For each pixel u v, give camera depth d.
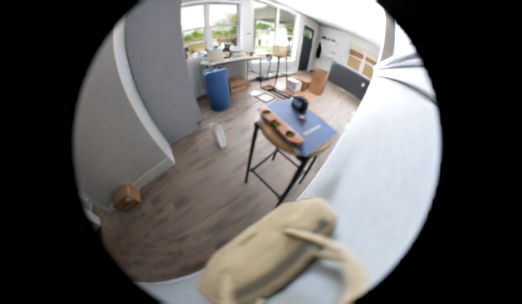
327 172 0.677
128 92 0.408
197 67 1.663
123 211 0.505
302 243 0.108
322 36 2.771
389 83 0.187
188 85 1.008
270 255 0.101
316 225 0.124
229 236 0.703
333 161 0.754
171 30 0.453
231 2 0.952
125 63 0.294
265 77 2.643
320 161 1.183
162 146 0.949
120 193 0.504
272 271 0.083
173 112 1.067
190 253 0.541
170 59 0.675
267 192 0.969
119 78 0.257
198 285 0.055
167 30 0.424
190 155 1.187
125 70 0.320
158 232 0.582
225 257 0.120
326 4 0.693
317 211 0.137
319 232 0.117
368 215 0.085
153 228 0.589
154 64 0.583
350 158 0.377
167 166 1.028
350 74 2.555
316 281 0.050
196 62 1.578
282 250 0.105
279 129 0.386
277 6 1.400
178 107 1.080
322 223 0.125
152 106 0.826
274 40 2.311
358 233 0.076
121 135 0.472
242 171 1.097
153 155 0.837
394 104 0.135
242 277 0.076
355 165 0.275
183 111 1.159
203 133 1.414
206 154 1.207
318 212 0.136
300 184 1.015
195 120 1.361
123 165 0.566
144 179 0.834
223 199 0.910
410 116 0.058
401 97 0.095
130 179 0.679
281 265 0.089
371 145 0.225
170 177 0.987
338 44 2.530
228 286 0.053
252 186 1.003
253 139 0.548
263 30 1.908
